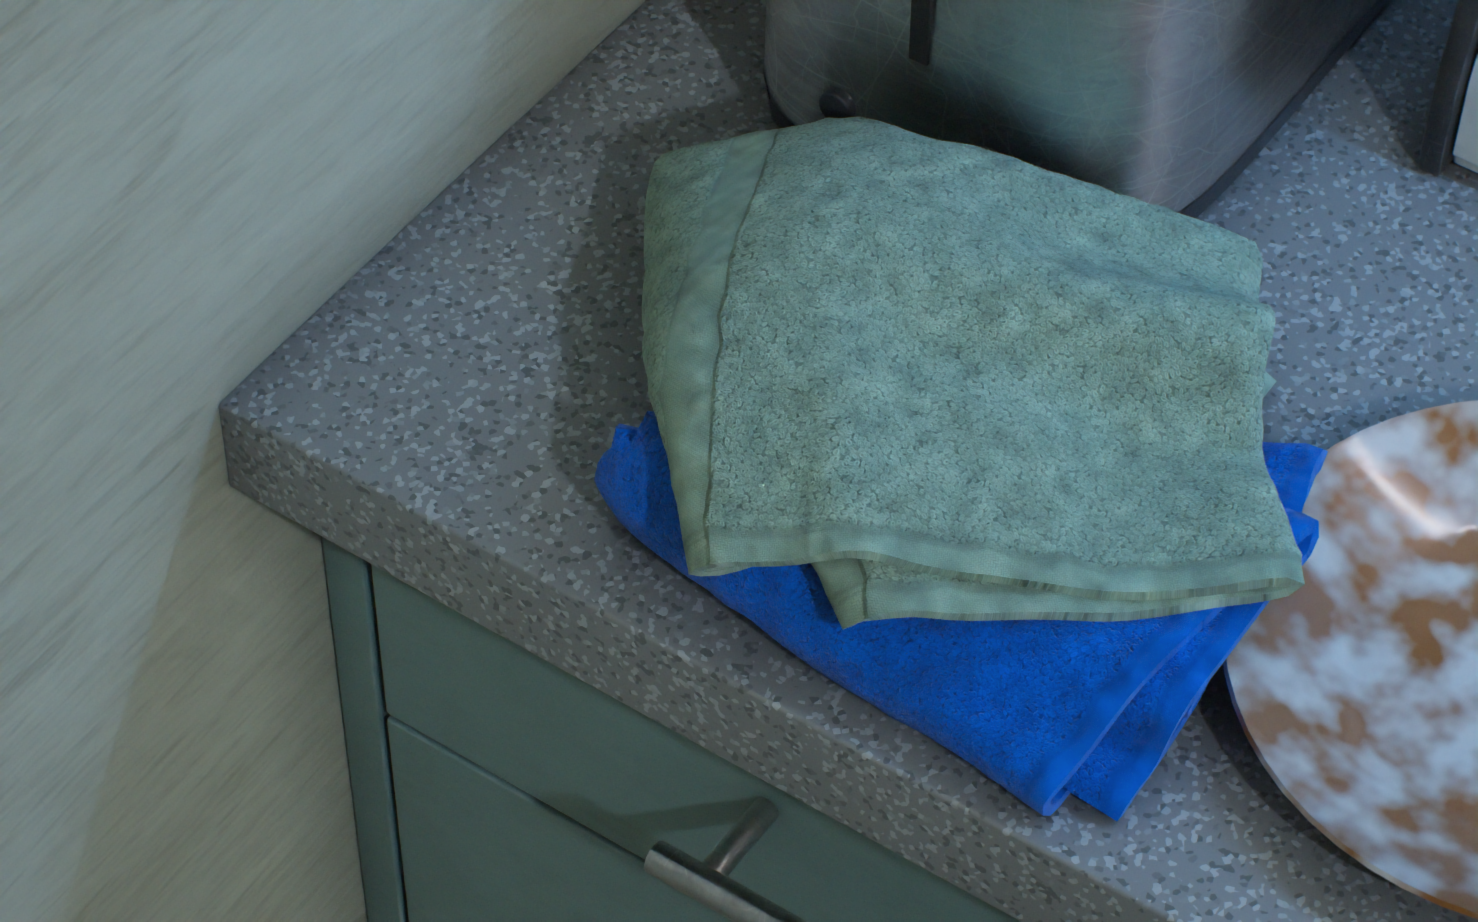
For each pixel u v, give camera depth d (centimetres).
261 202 119.0
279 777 137.4
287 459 121.7
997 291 115.5
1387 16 134.7
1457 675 113.8
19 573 116.3
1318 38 128.9
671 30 134.1
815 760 114.4
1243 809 111.1
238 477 124.4
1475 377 122.8
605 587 116.9
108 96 109.2
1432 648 114.5
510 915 141.4
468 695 132.8
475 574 119.3
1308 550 113.7
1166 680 110.6
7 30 103.6
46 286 110.7
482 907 142.4
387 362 123.3
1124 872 109.7
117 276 113.8
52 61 106.0
